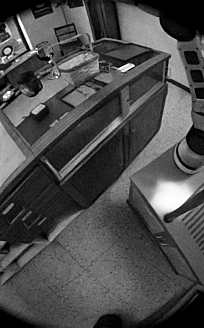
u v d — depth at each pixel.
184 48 0.283
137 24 1.368
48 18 1.750
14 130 0.603
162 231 0.677
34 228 0.789
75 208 1.252
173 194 0.660
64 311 0.907
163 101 1.069
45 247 1.231
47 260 1.173
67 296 0.989
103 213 1.294
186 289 0.816
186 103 1.671
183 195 0.647
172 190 0.669
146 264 1.032
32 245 1.158
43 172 0.583
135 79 0.647
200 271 0.457
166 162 0.735
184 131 1.496
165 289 0.878
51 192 0.707
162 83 0.931
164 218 0.617
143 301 0.866
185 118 1.569
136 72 0.643
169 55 0.717
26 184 0.547
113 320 0.719
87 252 1.165
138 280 0.978
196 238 0.542
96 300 0.943
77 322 0.831
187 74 0.353
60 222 1.218
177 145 0.718
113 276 1.034
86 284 1.031
